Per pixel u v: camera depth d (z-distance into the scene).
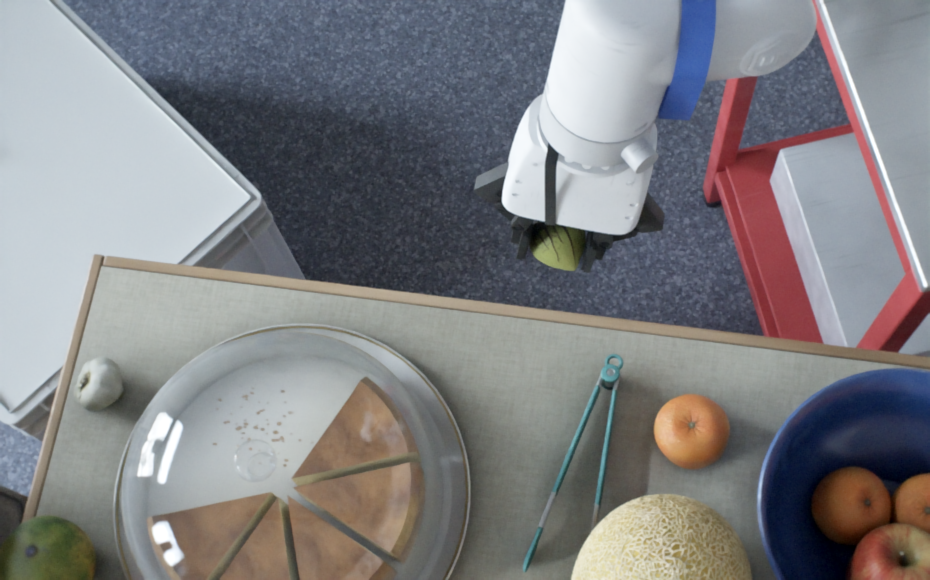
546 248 1.033
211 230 1.591
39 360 1.552
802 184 1.736
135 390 1.195
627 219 0.957
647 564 0.976
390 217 2.039
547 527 1.125
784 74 2.068
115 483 1.167
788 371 1.154
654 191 2.019
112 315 1.221
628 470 1.136
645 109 0.829
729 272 1.967
